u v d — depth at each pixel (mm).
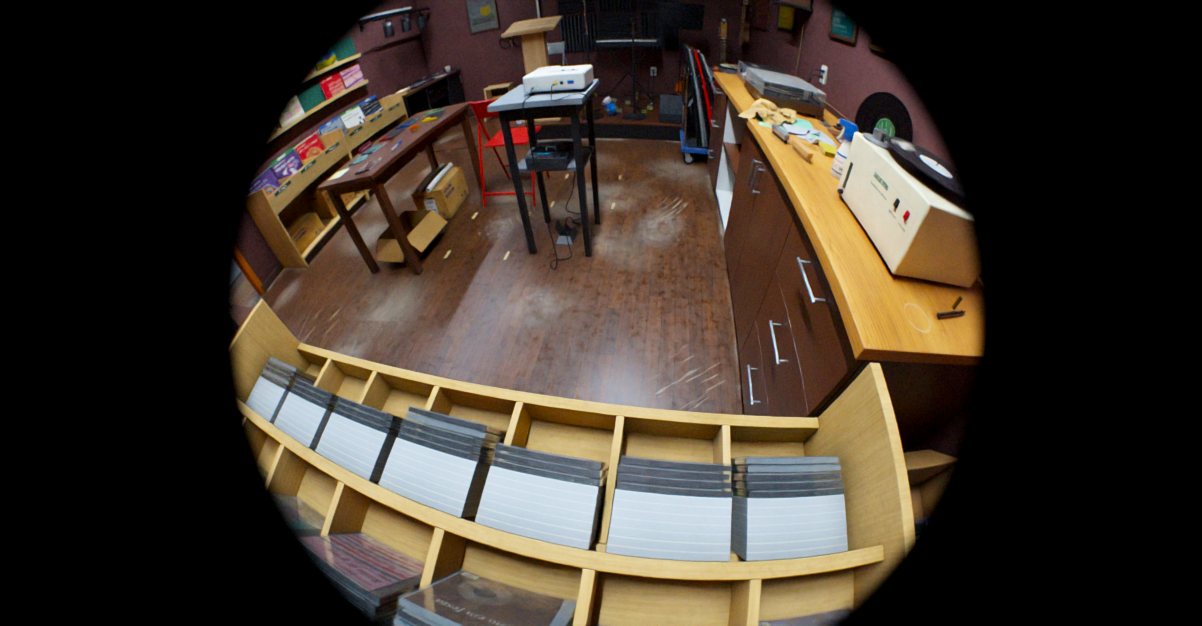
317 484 347
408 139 1691
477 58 3695
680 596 279
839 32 1123
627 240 2058
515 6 3114
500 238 2153
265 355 497
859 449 327
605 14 3134
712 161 2308
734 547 345
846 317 533
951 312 481
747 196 1354
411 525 329
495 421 552
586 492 363
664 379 1423
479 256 2043
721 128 1930
